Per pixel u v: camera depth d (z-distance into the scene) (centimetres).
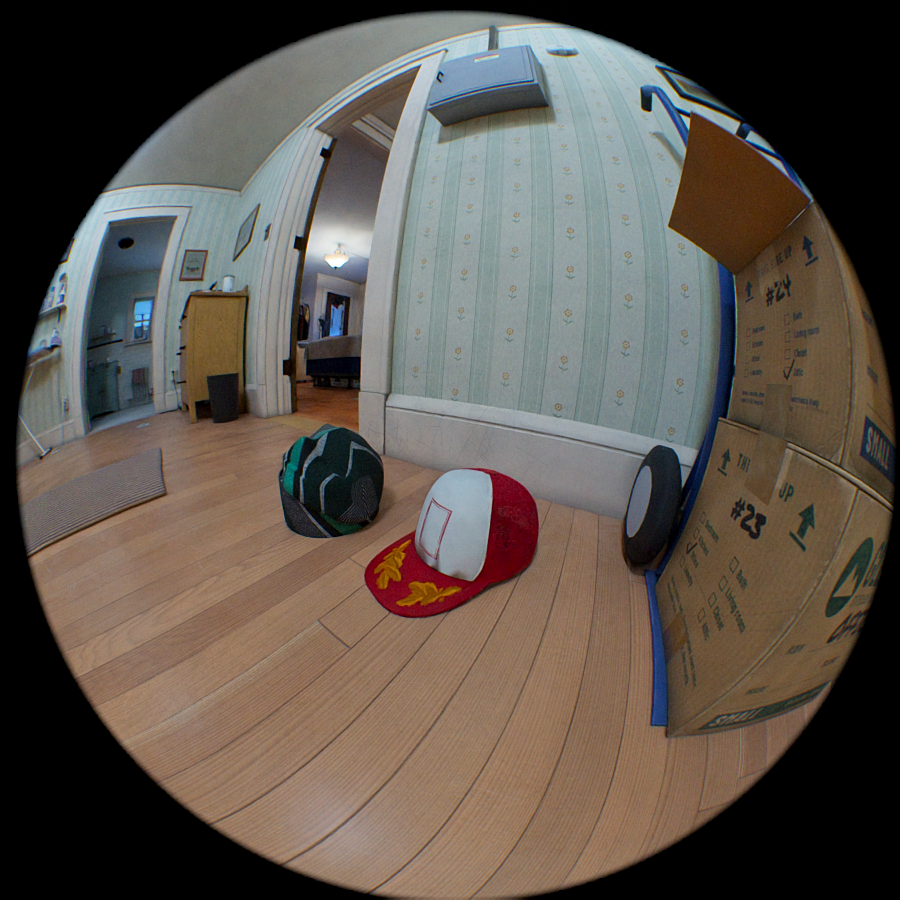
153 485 38.3
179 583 20.4
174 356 142.1
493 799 8.0
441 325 62.5
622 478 48.8
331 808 5.2
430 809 7.0
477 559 30.6
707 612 14.7
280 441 85.7
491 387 60.6
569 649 22.7
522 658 22.1
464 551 30.7
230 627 18.7
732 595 12.0
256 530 36.8
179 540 27.7
